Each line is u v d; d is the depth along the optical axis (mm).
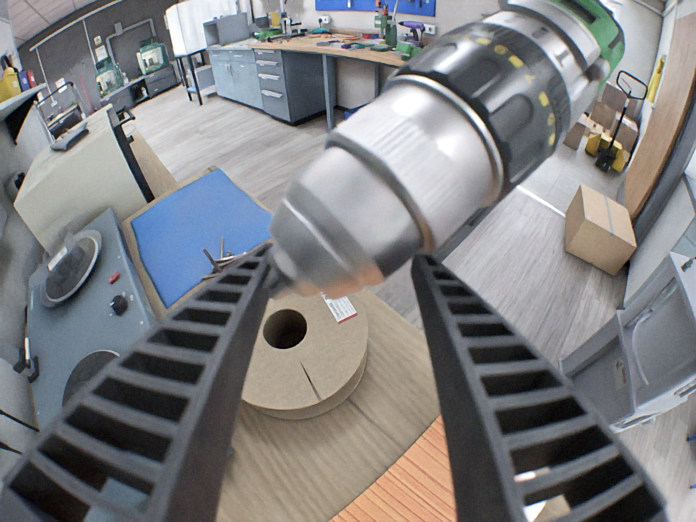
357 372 379
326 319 360
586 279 1510
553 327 1333
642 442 803
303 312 367
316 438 327
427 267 92
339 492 282
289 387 307
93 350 328
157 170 848
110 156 538
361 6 1923
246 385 308
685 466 550
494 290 1507
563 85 62
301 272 74
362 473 297
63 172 452
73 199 508
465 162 65
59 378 290
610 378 837
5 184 489
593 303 1397
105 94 3747
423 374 375
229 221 576
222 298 75
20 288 456
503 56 59
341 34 2239
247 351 70
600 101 2833
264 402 296
